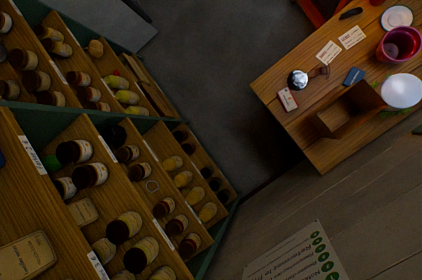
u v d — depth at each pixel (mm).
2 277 496
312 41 1156
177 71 2279
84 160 903
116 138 1132
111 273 908
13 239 642
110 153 935
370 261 464
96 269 585
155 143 1641
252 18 2123
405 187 602
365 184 760
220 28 2190
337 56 1128
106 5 1687
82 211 865
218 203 1529
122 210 904
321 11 1805
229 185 1938
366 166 881
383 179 710
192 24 2255
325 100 1136
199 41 2234
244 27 2138
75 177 834
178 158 1528
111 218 914
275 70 1194
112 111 1268
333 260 536
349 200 737
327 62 1135
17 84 1024
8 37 1057
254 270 745
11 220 645
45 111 809
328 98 1133
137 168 1108
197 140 2027
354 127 891
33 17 1349
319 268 544
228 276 838
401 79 833
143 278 879
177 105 2270
